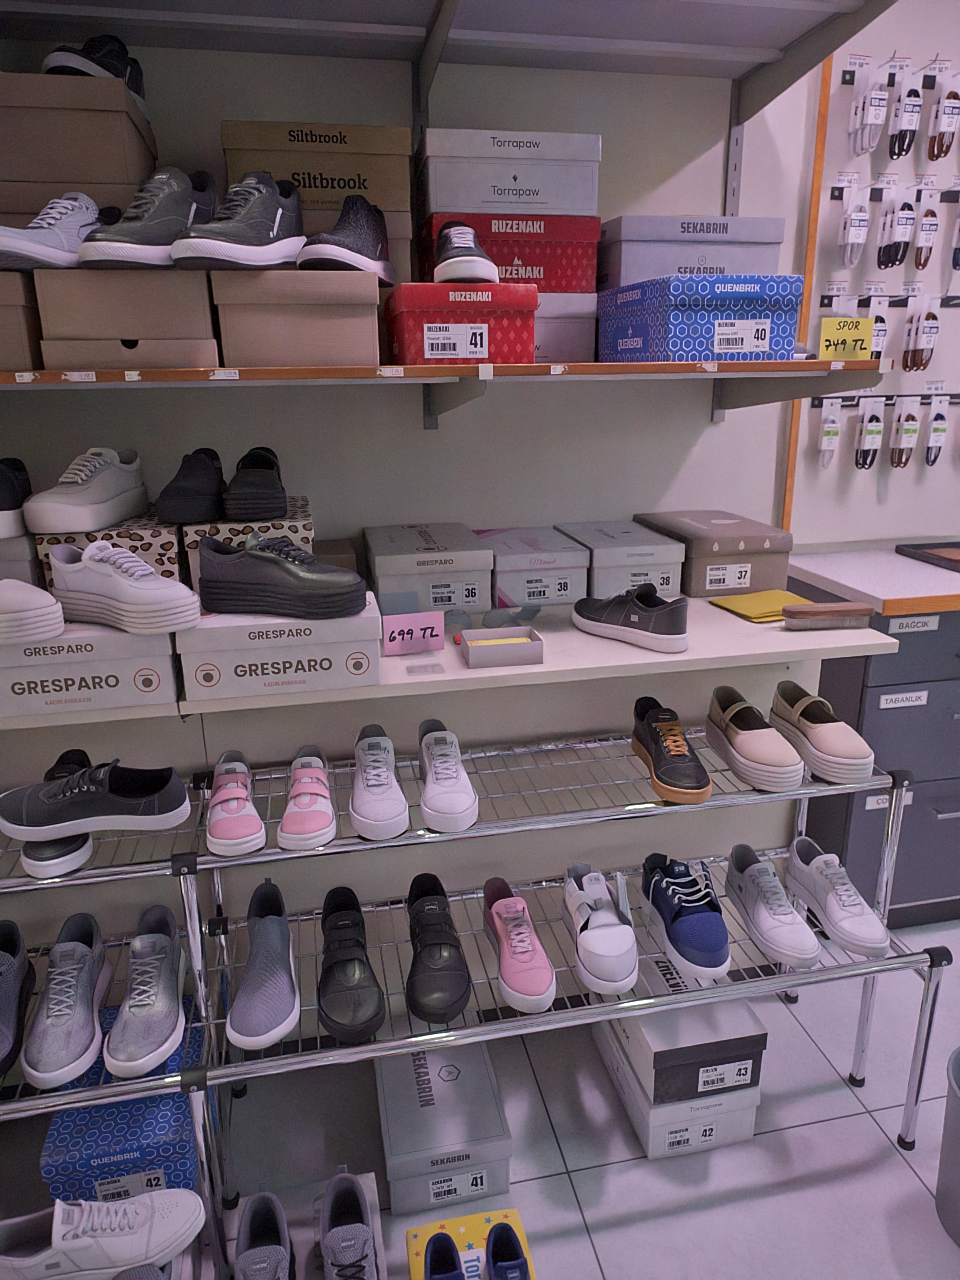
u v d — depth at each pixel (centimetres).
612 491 210.5
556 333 174.5
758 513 220.2
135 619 122.9
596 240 170.6
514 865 177.1
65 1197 132.8
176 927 144.8
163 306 125.5
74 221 126.3
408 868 172.2
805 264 201.5
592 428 205.0
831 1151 158.5
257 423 189.2
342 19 152.9
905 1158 156.9
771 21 156.5
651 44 165.7
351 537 200.7
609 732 172.7
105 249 116.3
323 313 130.3
